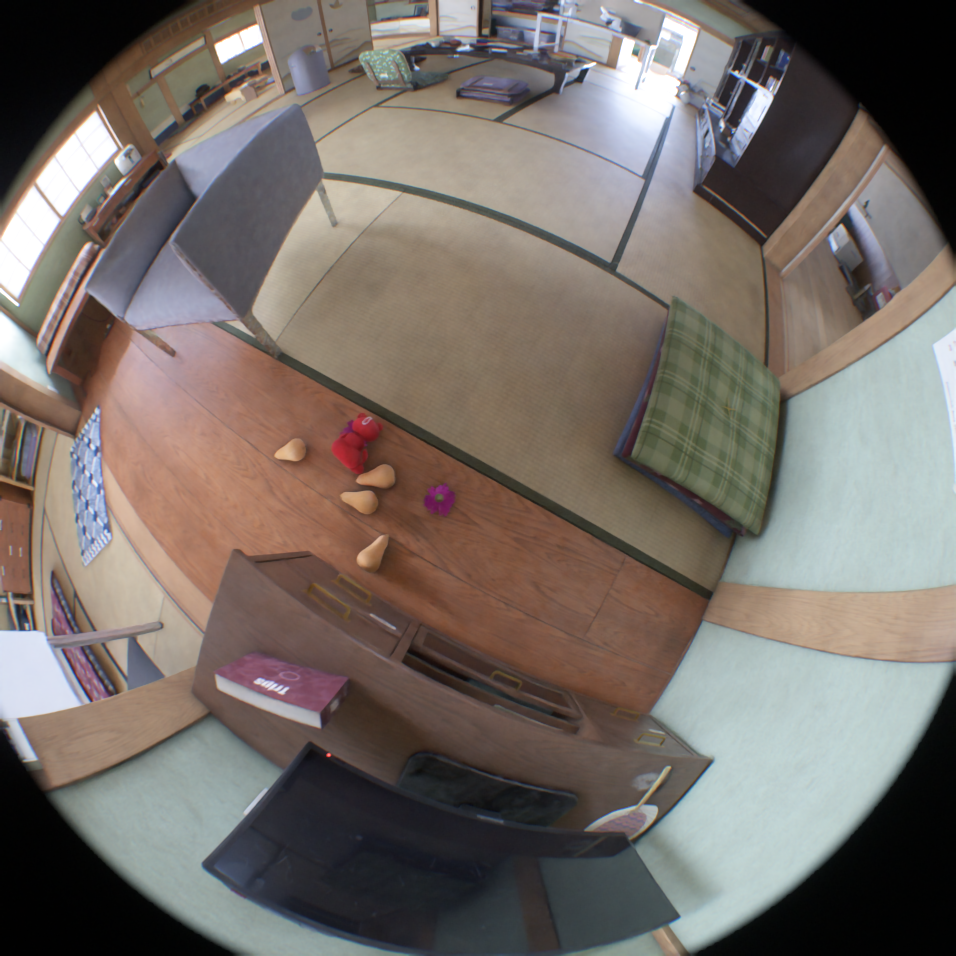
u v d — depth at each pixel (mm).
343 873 182
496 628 1053
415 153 1397
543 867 293
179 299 769
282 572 728
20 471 928
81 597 991
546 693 938
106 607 1001
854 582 385
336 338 1203
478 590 1072
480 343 1198
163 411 1166
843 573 447
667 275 1269
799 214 821
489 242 1274
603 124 1526
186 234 509
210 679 564
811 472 746
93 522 1058
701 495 928
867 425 467
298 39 1005
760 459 913
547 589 1072
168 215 712
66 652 793
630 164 1426
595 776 536
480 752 555
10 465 734
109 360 1227
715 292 1267
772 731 399
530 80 1681
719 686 739
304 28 851
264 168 659
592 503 1114
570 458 1137
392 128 1463
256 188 678
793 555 711
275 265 1270
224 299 772
